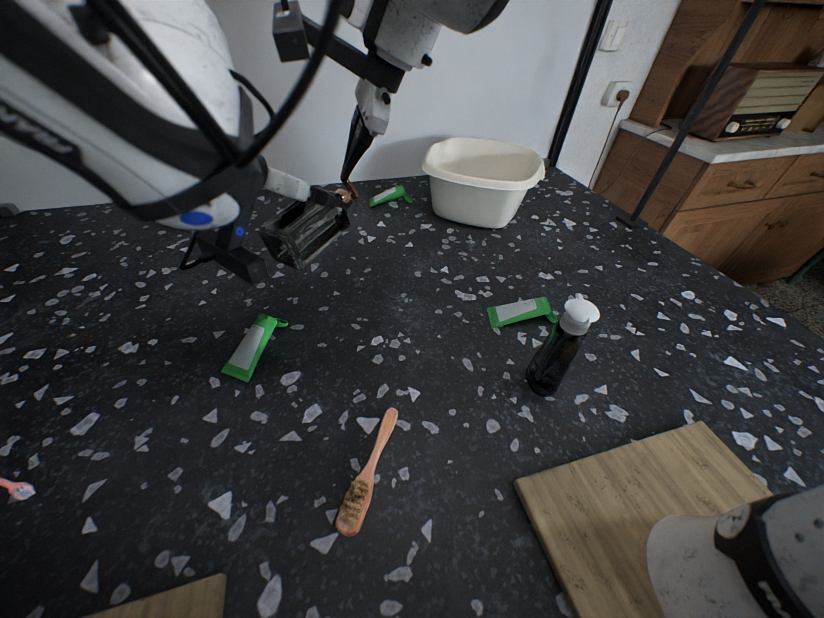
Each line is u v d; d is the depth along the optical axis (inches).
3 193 33.32
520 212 37.20
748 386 20.75
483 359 21.82
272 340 22.59
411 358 21.74
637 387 20.50
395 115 38.23
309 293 26.24
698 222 52.99
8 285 26.10
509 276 28.48
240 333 22.99
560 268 29.52
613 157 58.60
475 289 27.09
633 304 26.19
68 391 19.37
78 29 7.30
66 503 15.16
